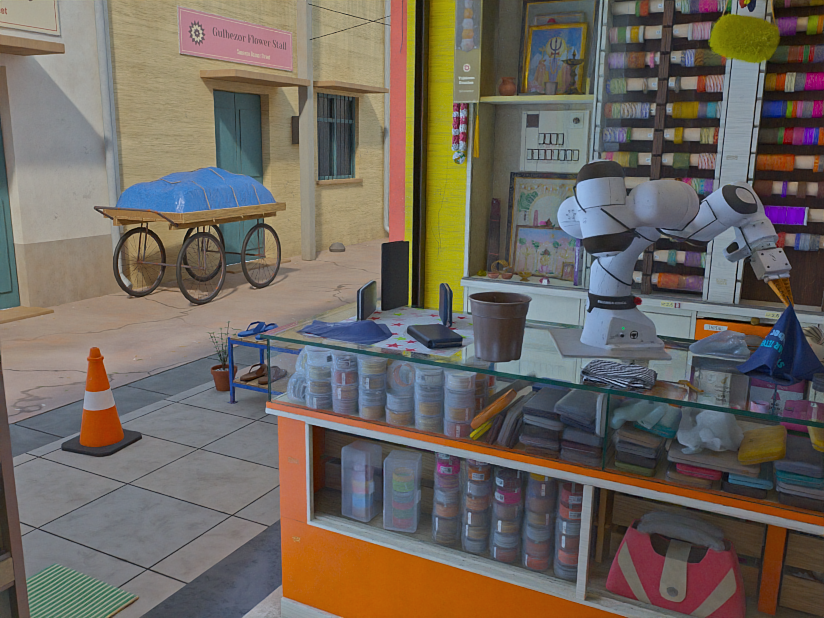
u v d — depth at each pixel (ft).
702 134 9.435
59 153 22.046
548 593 6.284
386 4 37.234
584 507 5.984
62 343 18.295
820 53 8.692
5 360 16.813
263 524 9.739
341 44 34.494
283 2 30.438
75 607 7.920
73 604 7.971
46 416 13.455
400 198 11.475
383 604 7.148
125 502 10.277
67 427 12.953
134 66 24.124
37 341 18.443
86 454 11.811
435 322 7.520
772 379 5.694
